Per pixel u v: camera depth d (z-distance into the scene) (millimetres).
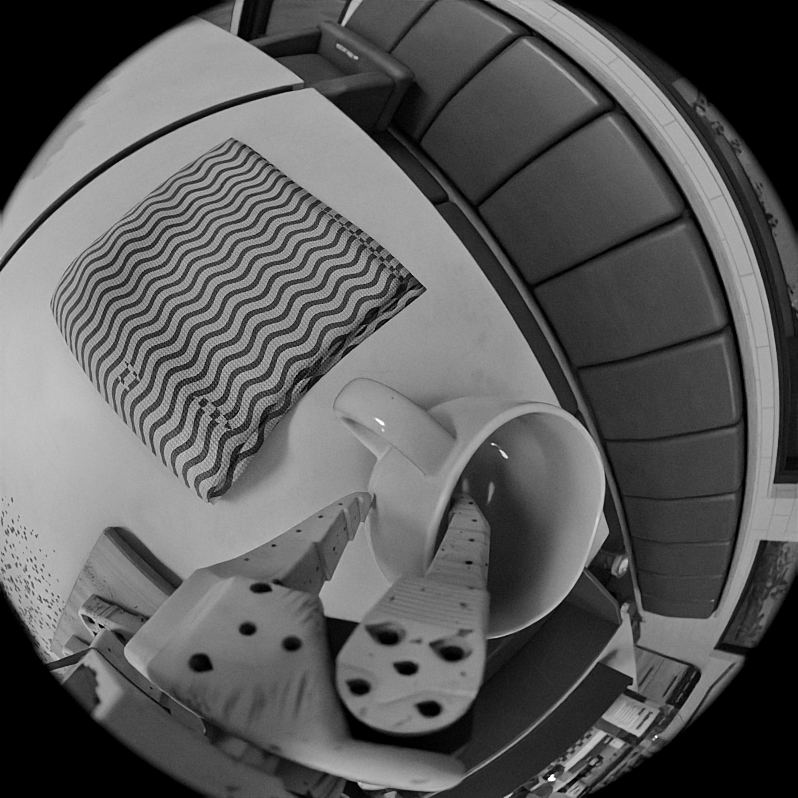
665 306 364
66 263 91
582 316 512
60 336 93
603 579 677
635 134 226
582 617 174
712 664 528
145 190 111
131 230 100
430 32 255
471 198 527
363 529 152
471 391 181
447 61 302
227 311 130
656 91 150
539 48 195
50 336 89
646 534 644
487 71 285
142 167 108
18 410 75
